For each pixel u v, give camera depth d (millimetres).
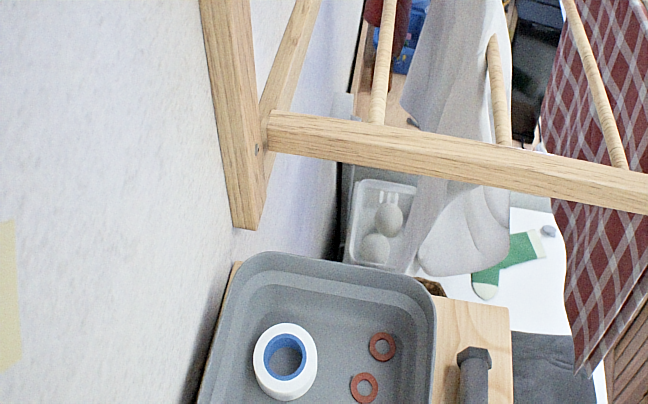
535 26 1030
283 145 396
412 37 1517
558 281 1069
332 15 876
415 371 335
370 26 1557
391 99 1346
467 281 1073
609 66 611
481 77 462
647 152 496
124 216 229
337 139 382
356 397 344
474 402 324
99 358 215
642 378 1322
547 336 972
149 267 262
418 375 332
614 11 605
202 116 316
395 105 1332
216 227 370
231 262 419
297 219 738
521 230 1154
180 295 310
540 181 369
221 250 388
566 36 796
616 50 592
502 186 380
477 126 454
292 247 721
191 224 318
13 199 148
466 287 1064
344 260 1106
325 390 349
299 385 338
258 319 380
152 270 266
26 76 148
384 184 1150
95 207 202
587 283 631
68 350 189
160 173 264
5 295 146
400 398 345
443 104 634
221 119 339
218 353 327
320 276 371
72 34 170
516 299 1045
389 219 1092
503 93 424
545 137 889
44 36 154
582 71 735
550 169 364
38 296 166
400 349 367
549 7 1078
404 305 364
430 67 842
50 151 167
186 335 327
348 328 378
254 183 383
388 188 1150
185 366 330
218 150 355
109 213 214
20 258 155
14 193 149
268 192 530
